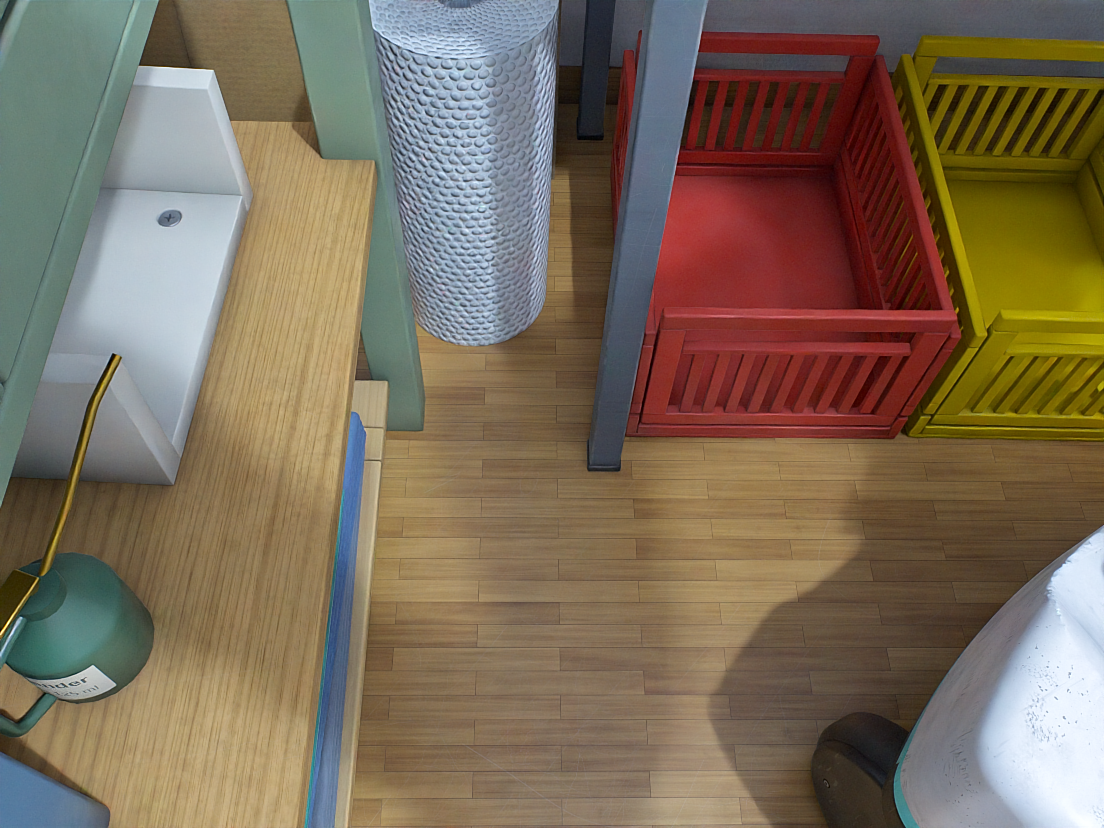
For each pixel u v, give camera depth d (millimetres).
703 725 919
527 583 987
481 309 1078
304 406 619
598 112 1276
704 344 940
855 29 1262
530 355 1131
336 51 649
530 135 899
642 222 726
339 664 775
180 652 535
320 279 672
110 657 493
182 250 658
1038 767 539
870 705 935
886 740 750
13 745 507
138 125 635
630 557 1005
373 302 878
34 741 509
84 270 647
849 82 1151
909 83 1109
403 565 992
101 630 481
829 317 898
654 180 689
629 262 764
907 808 644
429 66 804
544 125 914
